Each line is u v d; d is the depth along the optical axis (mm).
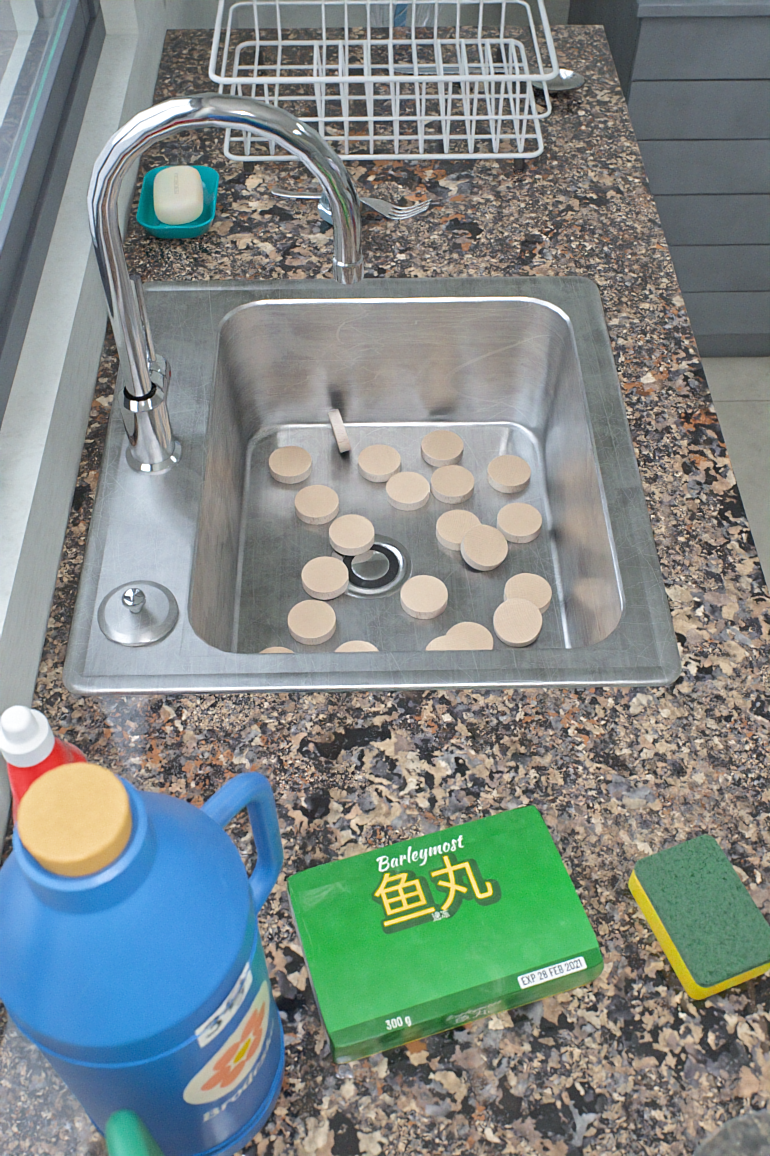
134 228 1326
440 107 1450
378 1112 731
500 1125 727
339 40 1554
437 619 1187
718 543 1029
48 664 946
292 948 798
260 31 1621
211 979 519
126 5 1402
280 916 812
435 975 751
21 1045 757
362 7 2593
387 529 1264
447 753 895
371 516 1276
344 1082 743
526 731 907
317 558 1220
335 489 1302
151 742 900
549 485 1295
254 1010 595
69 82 1264
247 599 1203
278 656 949
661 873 799
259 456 1334
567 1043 758
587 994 778
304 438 1353
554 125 1466
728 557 1019
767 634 966
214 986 521
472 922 773
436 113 1484
